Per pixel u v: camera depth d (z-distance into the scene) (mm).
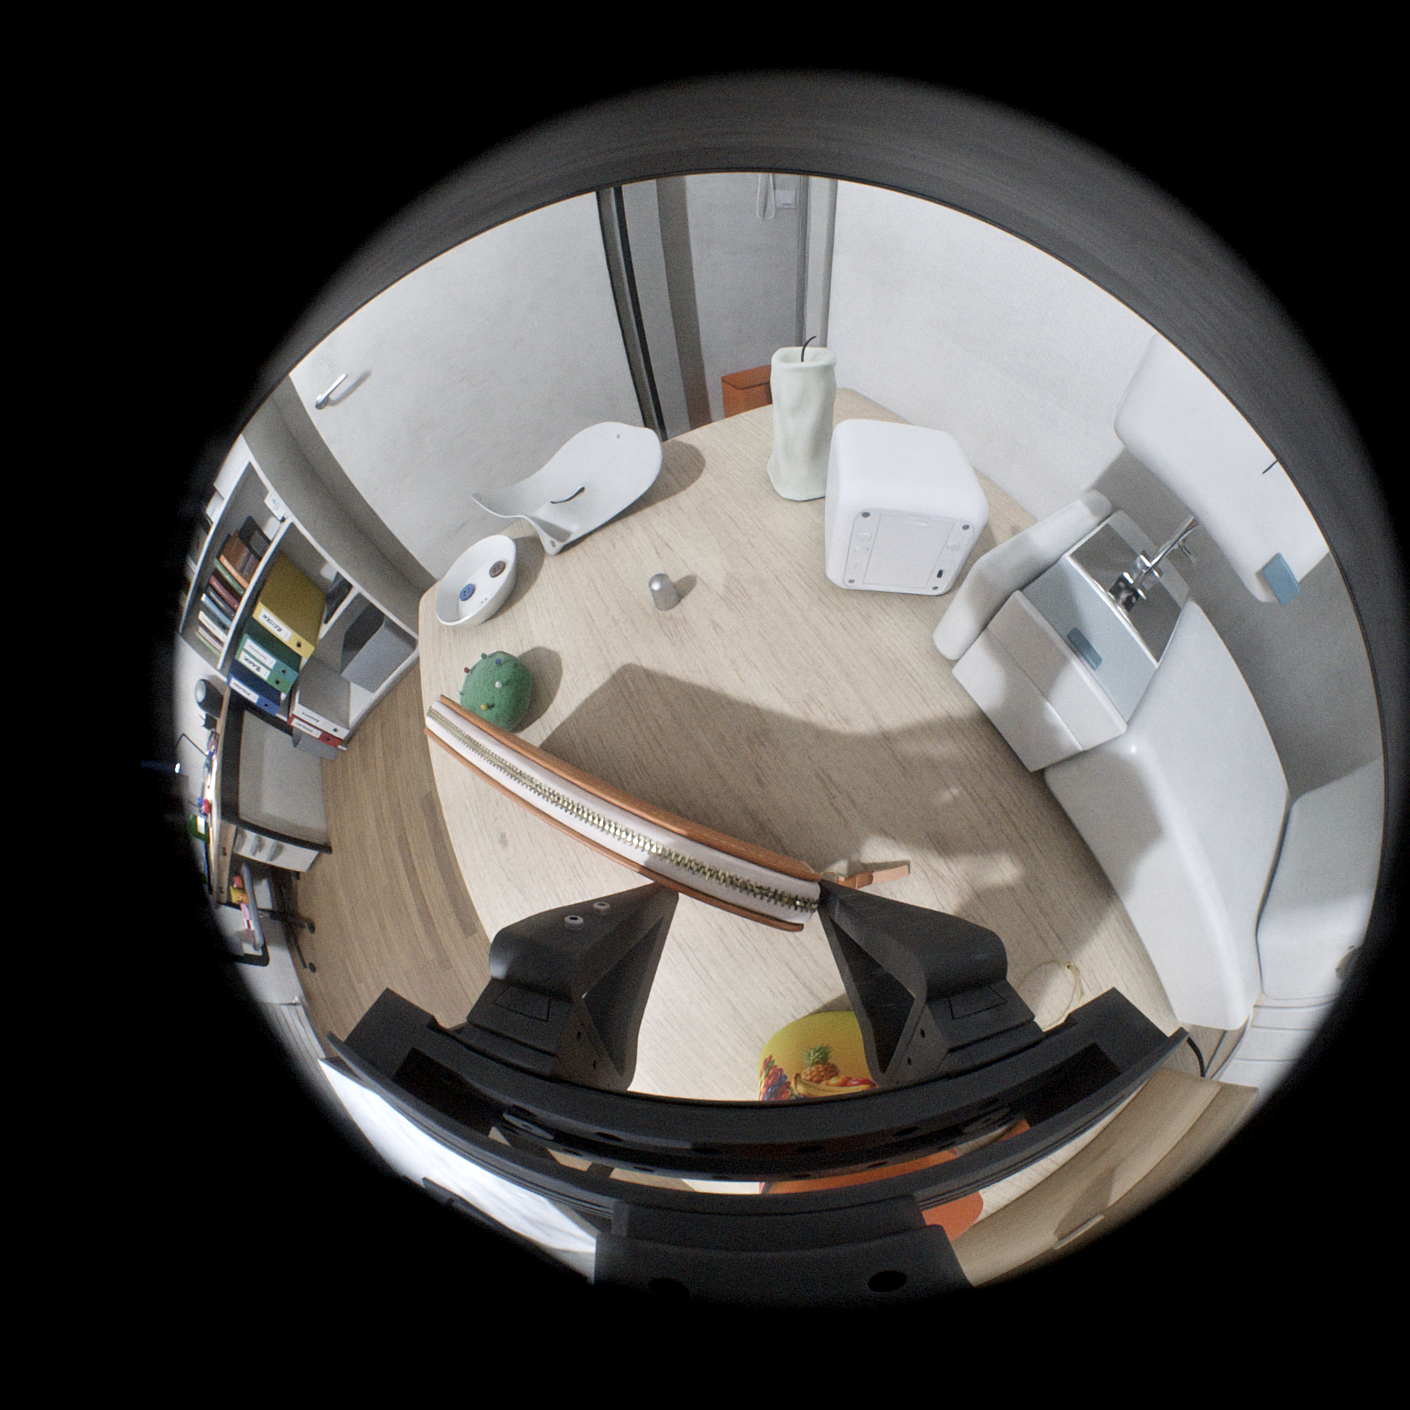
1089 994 143
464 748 107
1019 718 183
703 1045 141
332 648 756
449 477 743
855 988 85
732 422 332
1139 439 80
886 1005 79
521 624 235
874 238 188
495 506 249
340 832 724
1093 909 166
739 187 453
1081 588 160
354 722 852
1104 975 147
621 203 338
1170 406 59
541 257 371
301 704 552
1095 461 208
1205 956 88
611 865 178
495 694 180
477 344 482
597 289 571
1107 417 174
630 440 279
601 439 283
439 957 643
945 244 153
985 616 172
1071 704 145
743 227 630
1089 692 133
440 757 194
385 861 731
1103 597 151
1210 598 171
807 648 229
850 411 346
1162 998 128
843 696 218
